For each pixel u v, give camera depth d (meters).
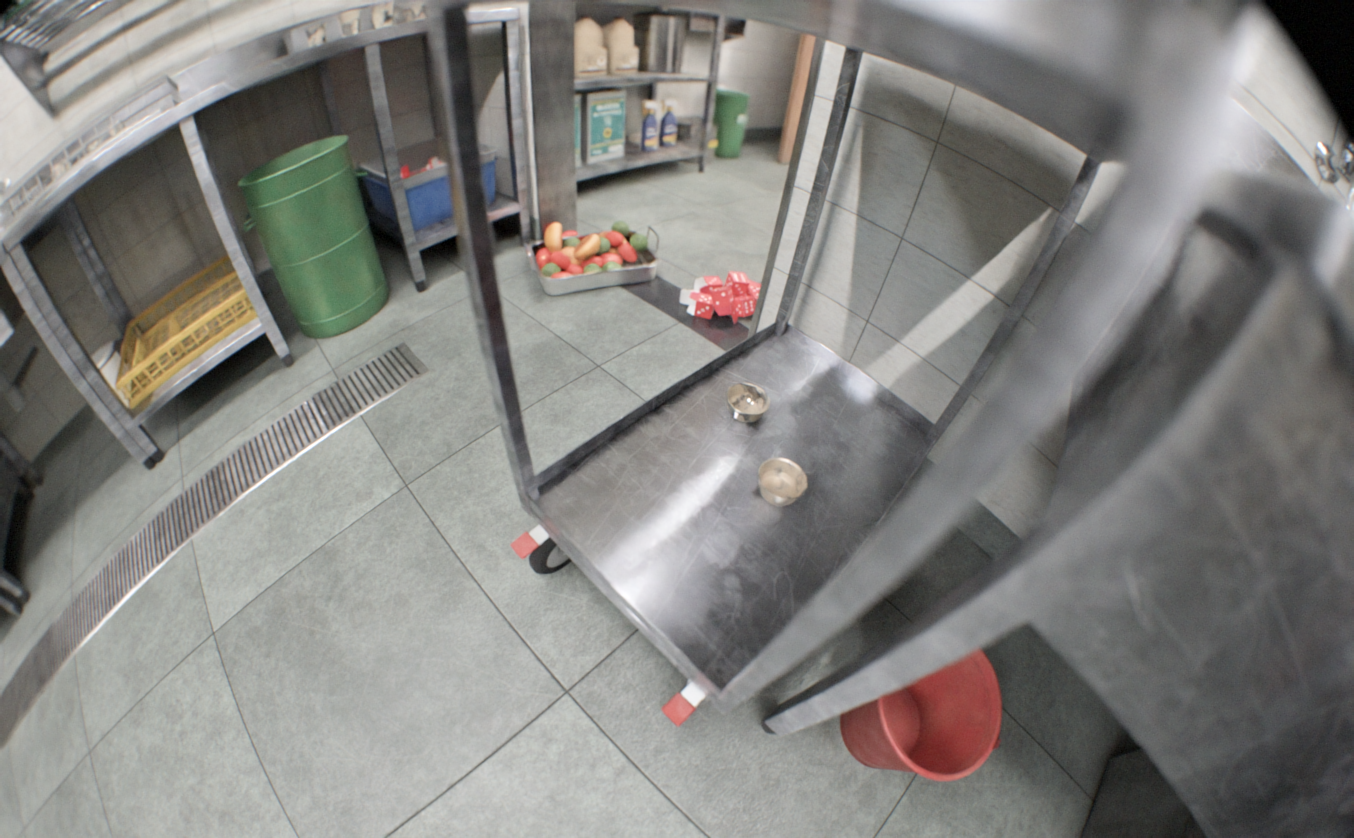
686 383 0.860
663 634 0.579
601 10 1.441
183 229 0.969
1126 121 0.056
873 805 0.633
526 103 1.128
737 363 0.923
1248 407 0.074
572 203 1.492
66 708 0.506
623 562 0.665
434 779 0.632
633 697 0.734
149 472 0.917
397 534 0.873
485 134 1.362
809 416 0.851
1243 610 0.118
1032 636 0.801
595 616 0.809
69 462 0.916
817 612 0.291
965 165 0.521
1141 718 0.209
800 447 0.806
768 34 2.072
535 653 0.765
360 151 1.315
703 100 2.253
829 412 0.862
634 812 0.631
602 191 1.898
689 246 1.590
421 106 1.346
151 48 0.405
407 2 0.938
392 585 0.813
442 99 0.252
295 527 0.863
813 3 0.122
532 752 0.673
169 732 0.574
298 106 1.001
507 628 0.786
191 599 0.739
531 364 1.164
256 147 0.994
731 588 0.651
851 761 0.677
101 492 0.862
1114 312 0.083
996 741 0.504
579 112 1.541
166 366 0.917
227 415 1.043
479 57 1.100
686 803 0.641
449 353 1.184
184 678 0.643
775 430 0.824
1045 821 0.573
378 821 0.580
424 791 0.619
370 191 1.328
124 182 0.661
